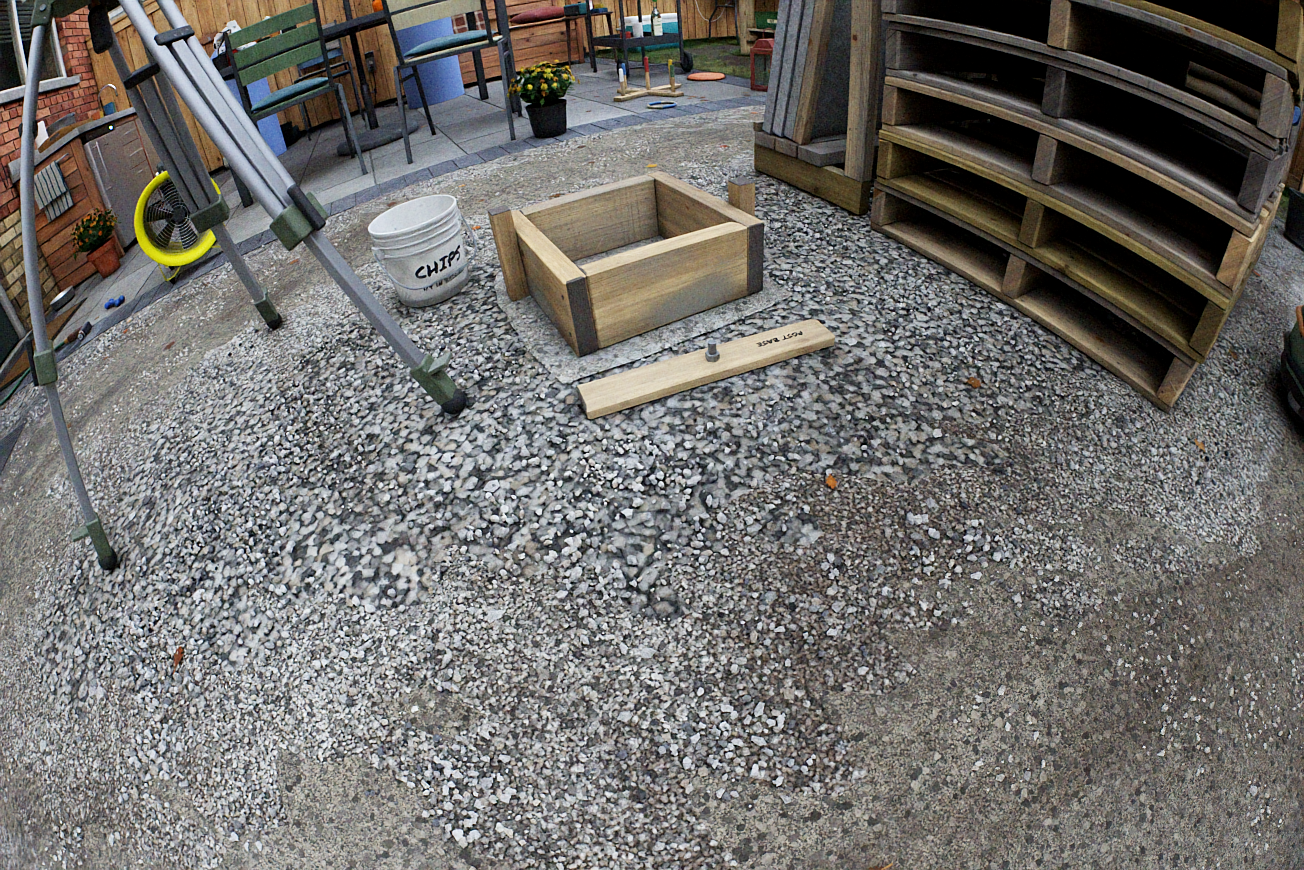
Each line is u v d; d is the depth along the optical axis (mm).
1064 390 780
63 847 242
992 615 518
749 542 629
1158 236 635
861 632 530
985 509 626
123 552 636
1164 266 617
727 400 815
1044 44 638
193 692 475
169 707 450
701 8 4937
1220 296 539
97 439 876
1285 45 270
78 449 855
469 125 2563
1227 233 750
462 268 1098
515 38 3856
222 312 1249
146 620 537
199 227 798
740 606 569
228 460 794
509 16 4162
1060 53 620
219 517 695
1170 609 467
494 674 522
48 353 439
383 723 472
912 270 1077
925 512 635
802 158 1360
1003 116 780
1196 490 583
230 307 1264
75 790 316
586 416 812
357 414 856
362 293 686
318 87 1960
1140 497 598
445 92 3483
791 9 1129
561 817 411
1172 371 672
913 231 1177
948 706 454
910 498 653
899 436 736
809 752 444
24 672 420
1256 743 301
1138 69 758
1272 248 1327
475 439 792
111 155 2025
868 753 433
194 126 3200
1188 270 582
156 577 596
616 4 4540
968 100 829
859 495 665
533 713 491
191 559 633
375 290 1187
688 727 470
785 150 1404
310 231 606
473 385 888
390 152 2376
